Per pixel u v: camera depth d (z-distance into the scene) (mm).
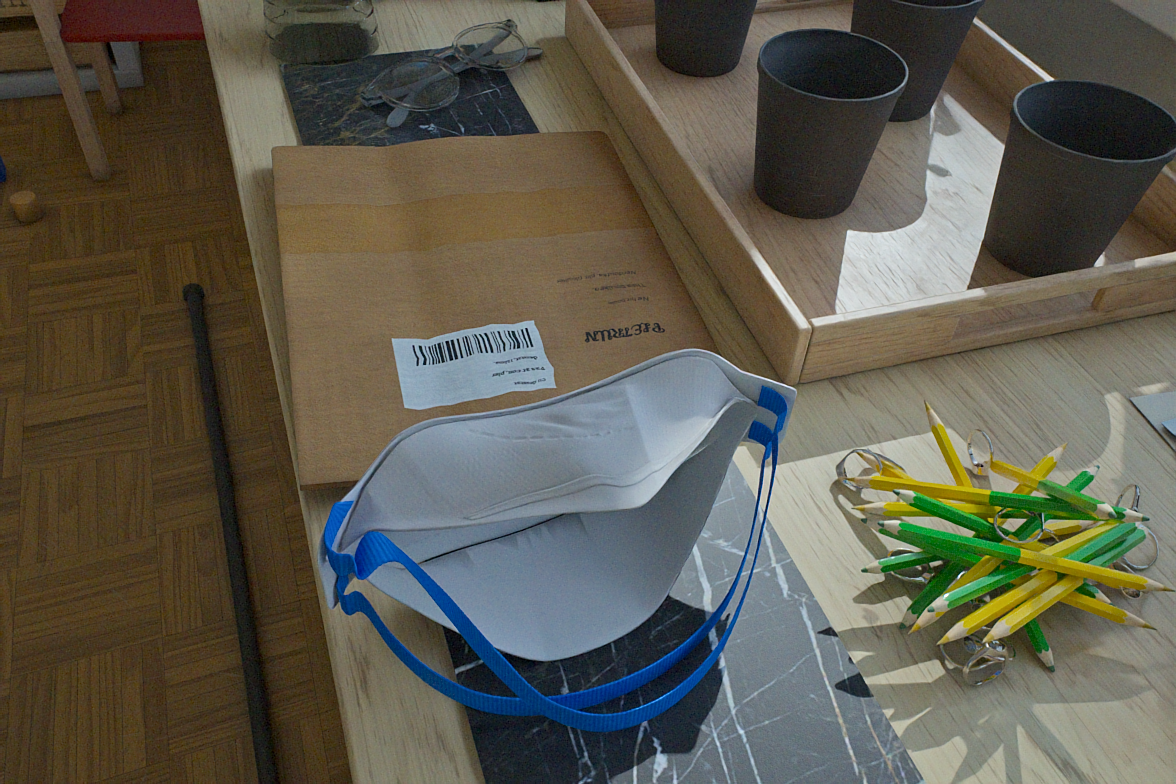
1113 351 560
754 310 542
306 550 1352
